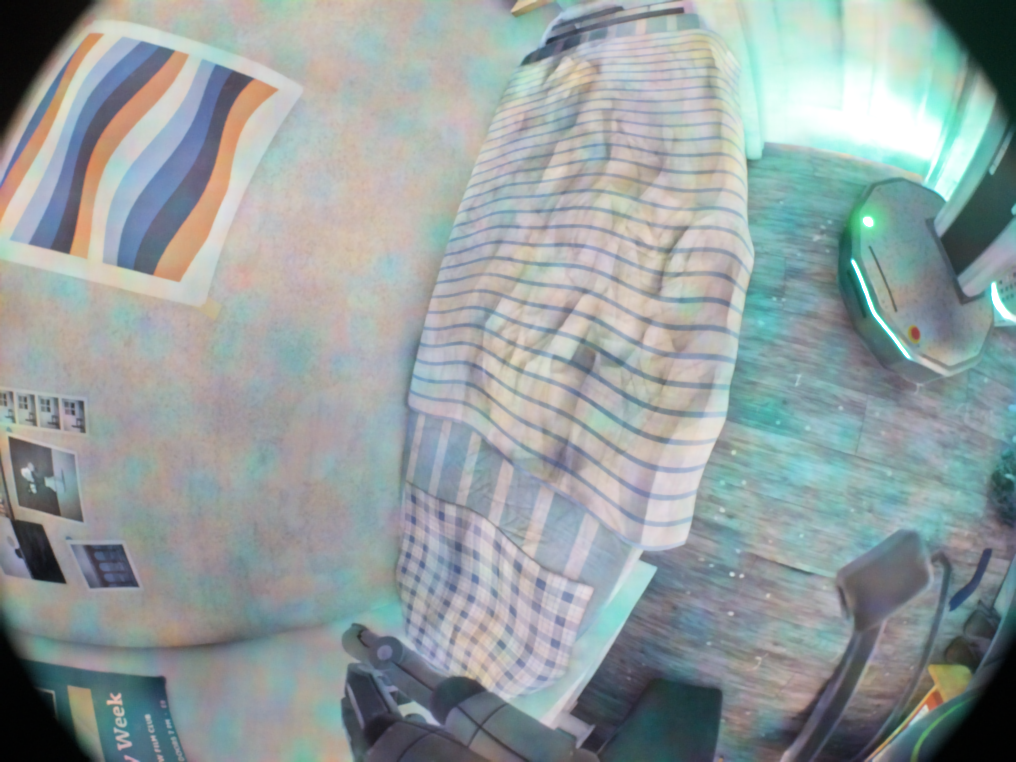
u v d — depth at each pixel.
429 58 0.347
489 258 0.373
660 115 0.252
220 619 0.276
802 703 0.437
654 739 0.507
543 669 0.259
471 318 0.378
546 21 0.484
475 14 0.358
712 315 0.218
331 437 0.417
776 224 0.802
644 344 0.254
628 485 0.245
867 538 0.513
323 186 0.321
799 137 0.658
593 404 0.276
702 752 0.396
